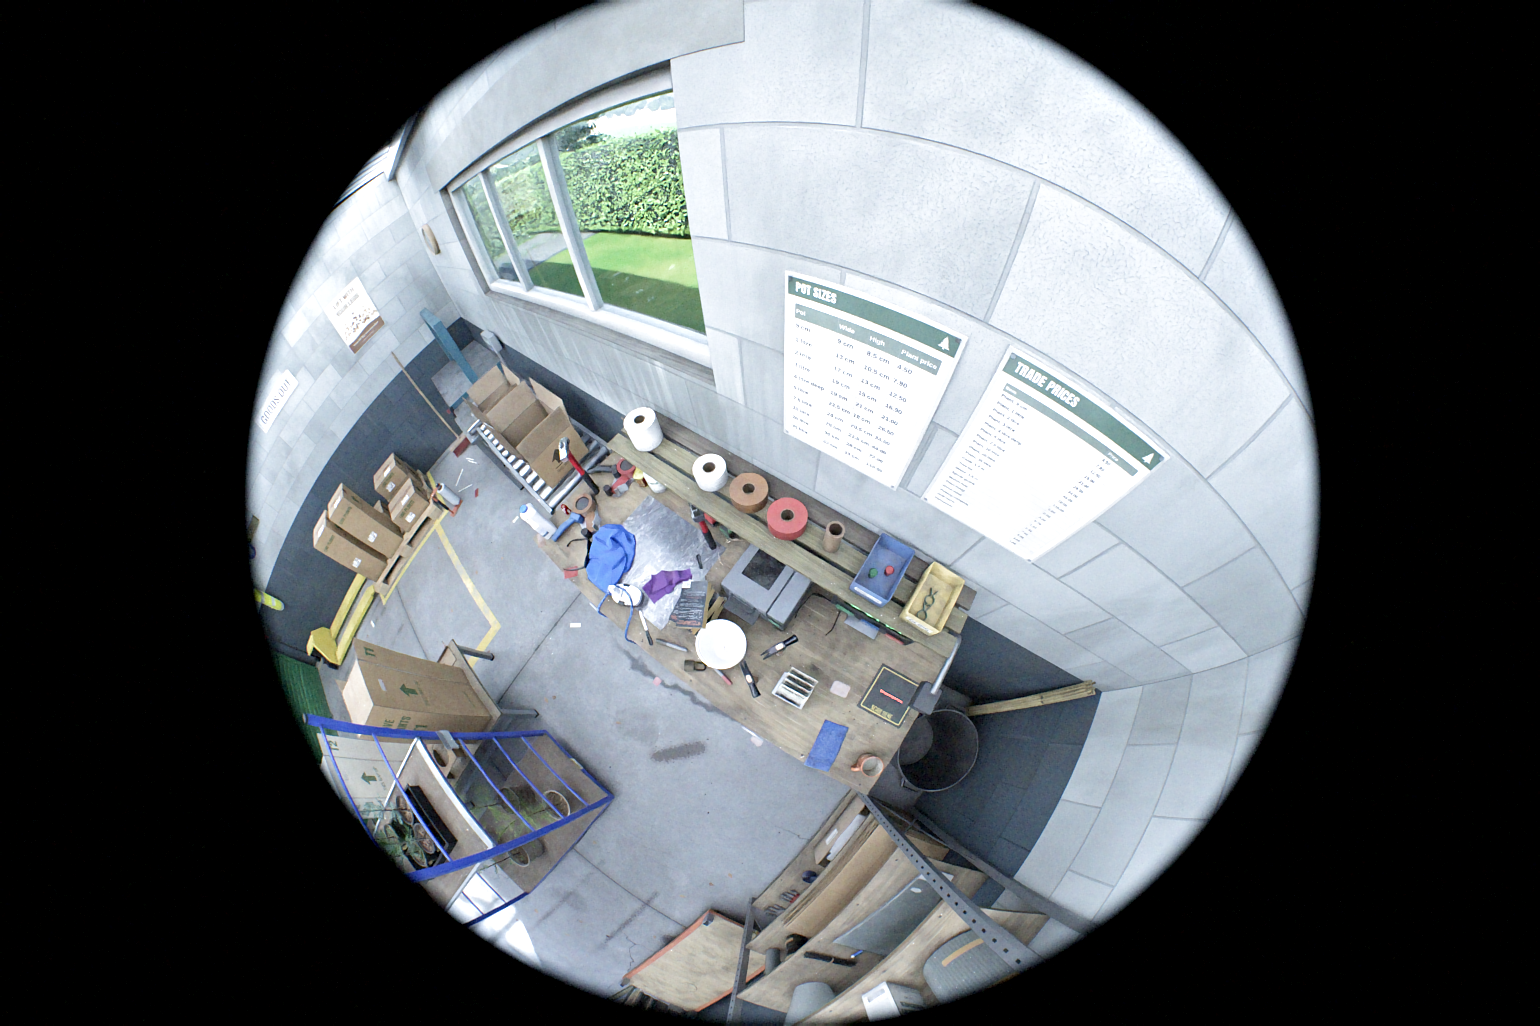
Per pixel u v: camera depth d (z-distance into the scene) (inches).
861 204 14.59
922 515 32.98
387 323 63.96
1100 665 31.13
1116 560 20.60
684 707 73.95
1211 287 5.71
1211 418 9.38
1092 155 5.90
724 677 49.20
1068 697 37.08
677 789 63.32
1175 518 14.53
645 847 54.07
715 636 51.00
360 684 25.01
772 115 11.80
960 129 8.59
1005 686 54.83
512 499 101.58
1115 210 7.15
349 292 42.37
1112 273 9.46
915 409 23.62
